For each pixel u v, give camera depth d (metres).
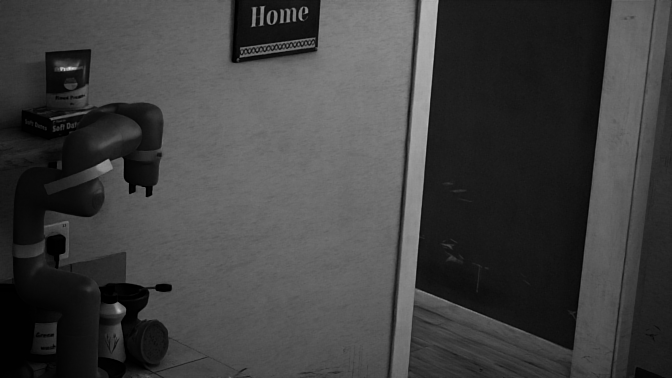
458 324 5.967
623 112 5.190
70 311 3.274
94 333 3.308
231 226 4.064
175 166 3.893
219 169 3.991
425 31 4.355
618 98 5.196
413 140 4.427
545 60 5.540
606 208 5.292
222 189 4.014
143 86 3.769
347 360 4.480
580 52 5.435
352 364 4.498
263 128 4.058
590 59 5.411
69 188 3.209
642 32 5.096
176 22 3.790
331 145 4.237
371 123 4.319
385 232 4.461
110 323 3.568
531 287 5.731
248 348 4.208
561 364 5.674
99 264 3.797
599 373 5.413
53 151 3.395
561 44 5.484
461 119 5.838
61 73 3.507
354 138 4.289
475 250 5.886
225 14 3.886
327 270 4.340
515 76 5.640
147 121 3.385
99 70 3.673
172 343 3.747
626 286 5.301
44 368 3.572
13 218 3.285
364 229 4.400
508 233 5.767
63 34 3.583
